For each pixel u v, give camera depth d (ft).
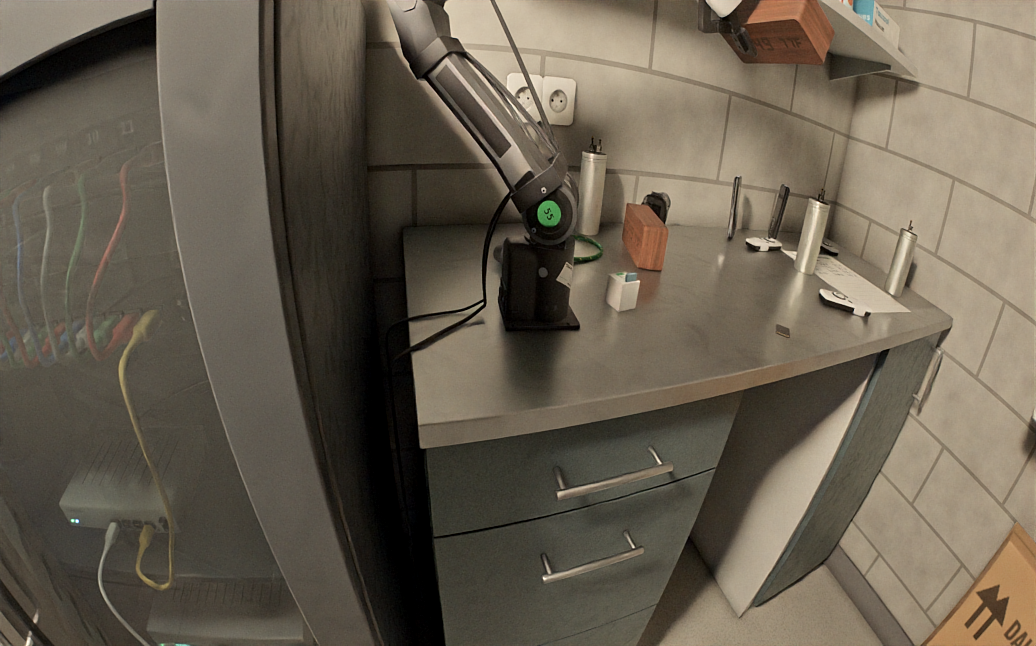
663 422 1.577
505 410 1.252
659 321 1.801
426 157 2.497
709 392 1.491
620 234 2.809
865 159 3.276
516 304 1.642
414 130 2.406
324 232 0.976
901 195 2.923
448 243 2.394
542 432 1.403
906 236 2.365
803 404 2.853
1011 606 1.358
